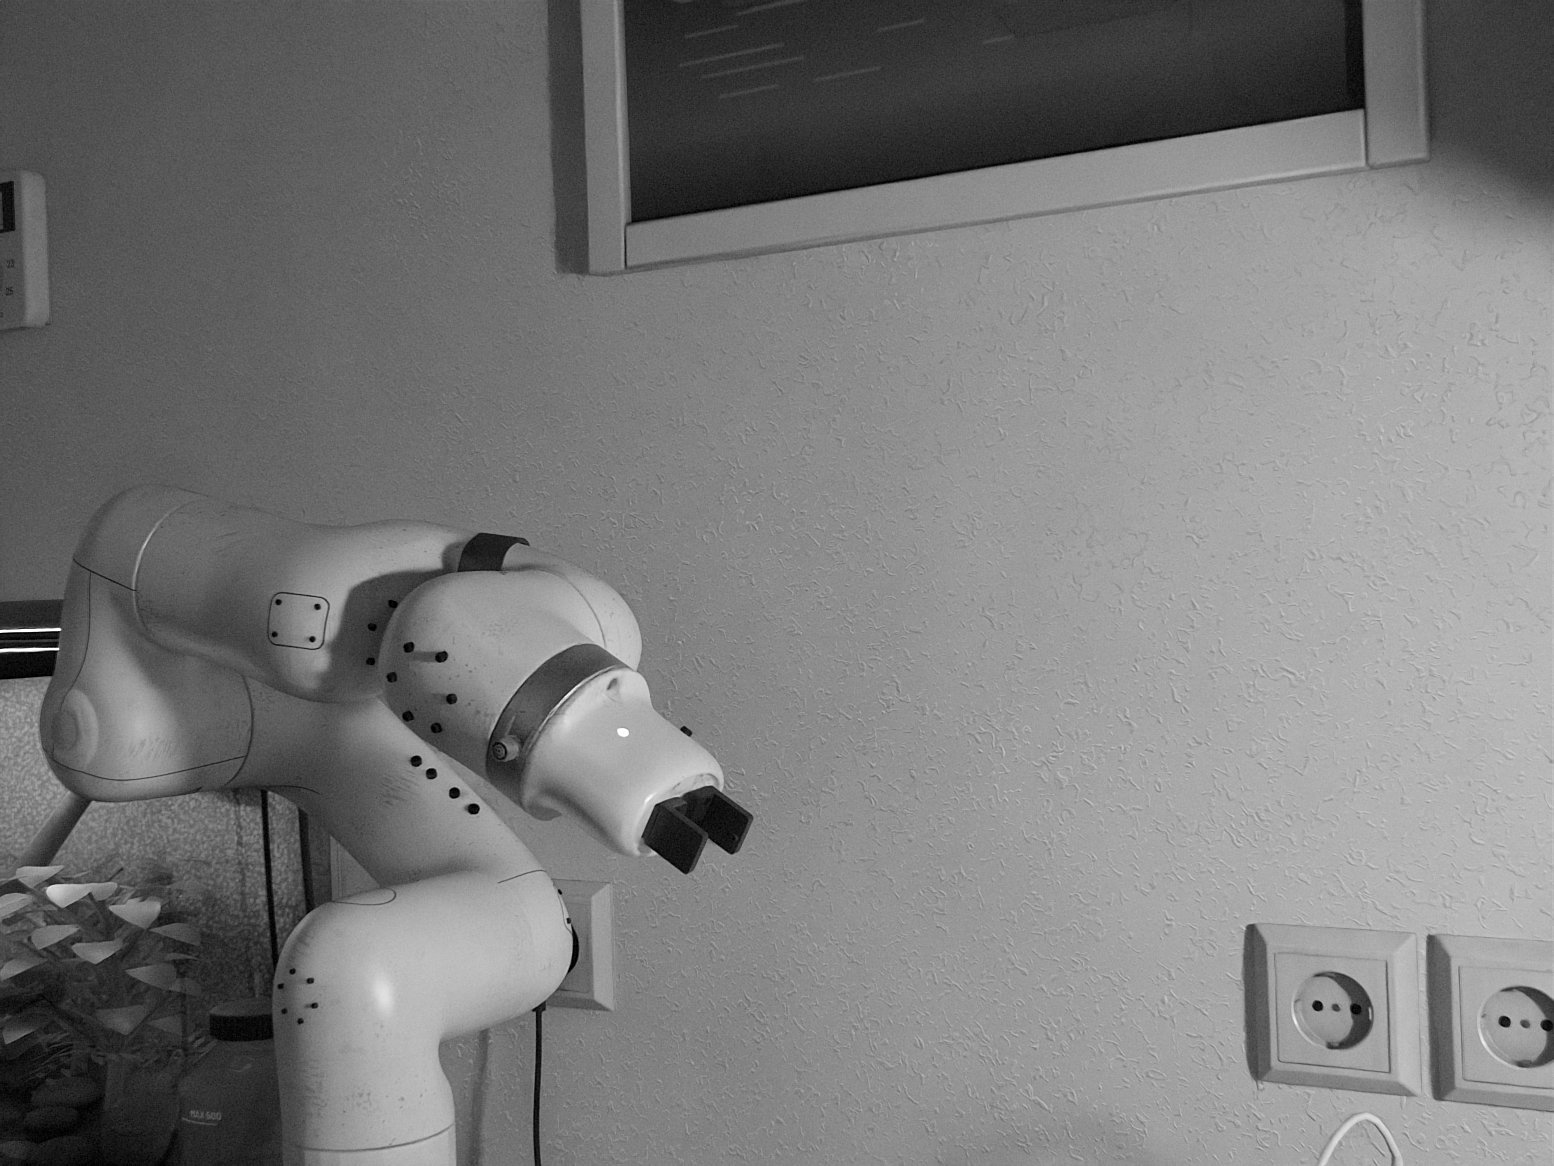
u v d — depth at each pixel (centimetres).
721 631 113.9
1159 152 97.6
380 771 101.4
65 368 143.5
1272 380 96.6
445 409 124.5
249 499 133.9
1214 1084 98.8
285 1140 87.4
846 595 109.4
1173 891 99.8
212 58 134.9
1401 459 93.4
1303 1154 96.5
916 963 107.6
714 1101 114.8
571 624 84.1
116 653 94.1
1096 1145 102.3
